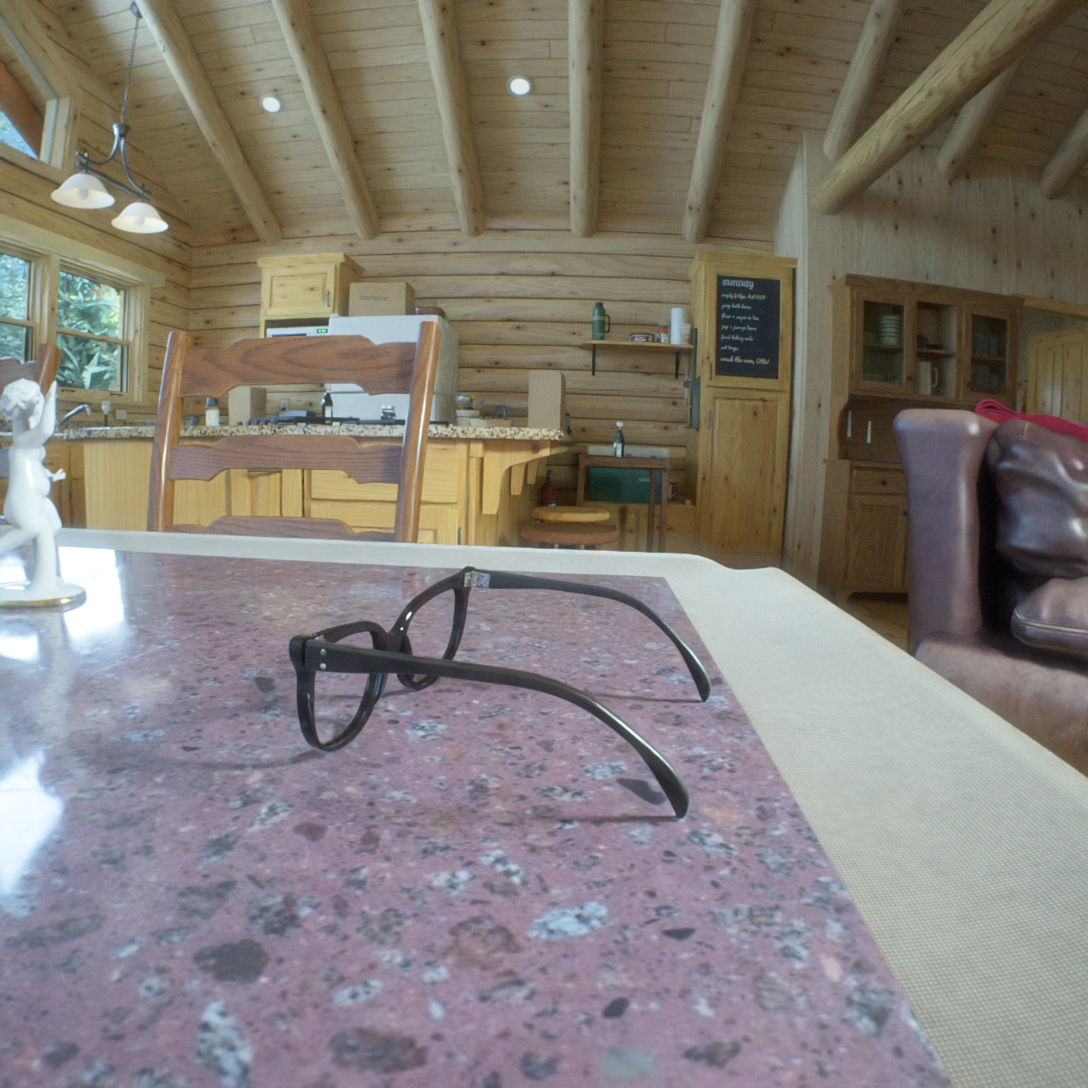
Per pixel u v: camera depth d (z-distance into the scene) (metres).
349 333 4.306
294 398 5.180
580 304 4.948
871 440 4.146
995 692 1.102
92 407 4.053
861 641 0.369
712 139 3.898
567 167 4.449
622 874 0.166
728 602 0.500
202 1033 0.103
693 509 4.487
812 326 4.092
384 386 0.980
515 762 0.231
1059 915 0.134
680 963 0.132
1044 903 0.139
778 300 4.280
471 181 4.406
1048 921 0.133
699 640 0.390
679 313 4.703
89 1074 0.088
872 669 0.325
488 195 4.746
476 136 4.214
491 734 0.254
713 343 4.344
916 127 2.604
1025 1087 0.090
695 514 4.527
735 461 4.442
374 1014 0.114
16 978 0.105
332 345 1.005
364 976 0.125
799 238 4.160
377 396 4.352
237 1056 0.099
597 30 3.253
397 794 0.204
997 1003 0.112
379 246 4.975
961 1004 0.114
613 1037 0.111
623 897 0.156
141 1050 0.096
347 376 0.993
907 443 1.318
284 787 0.202
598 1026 0.114
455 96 3.714
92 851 0.153
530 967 0.131
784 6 3.105
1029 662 1.077
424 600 0.285
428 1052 0.106
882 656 0.340
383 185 4.660
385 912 0.147
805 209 4.000
